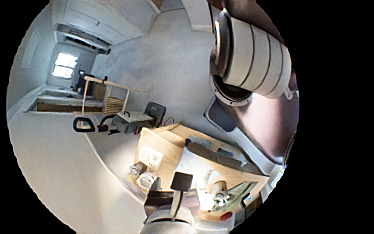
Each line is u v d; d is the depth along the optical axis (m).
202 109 1.013
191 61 1.103
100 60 2.976
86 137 0.794
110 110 1.003
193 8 0.599
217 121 0.709
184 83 1.159
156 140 0.451
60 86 2.531
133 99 1.680
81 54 2.884
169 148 0.407
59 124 0.705
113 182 0.439
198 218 0.179
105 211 0.193
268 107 0.078
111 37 1.870
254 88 0.051
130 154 0.830
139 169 0.420
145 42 1.620
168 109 1.276
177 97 1.209
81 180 0.321
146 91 1.516
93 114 1.343
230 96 0.144
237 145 0.634
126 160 0.723
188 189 0.061
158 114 1.257
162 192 0.117
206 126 0.969
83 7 0.539
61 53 2.082
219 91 0.159
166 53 1.332
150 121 1.078
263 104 0.089
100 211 0.178
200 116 1.022
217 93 0.160
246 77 0.051
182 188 0.064
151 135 0.470
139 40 1.735
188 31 1.104
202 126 0.998
